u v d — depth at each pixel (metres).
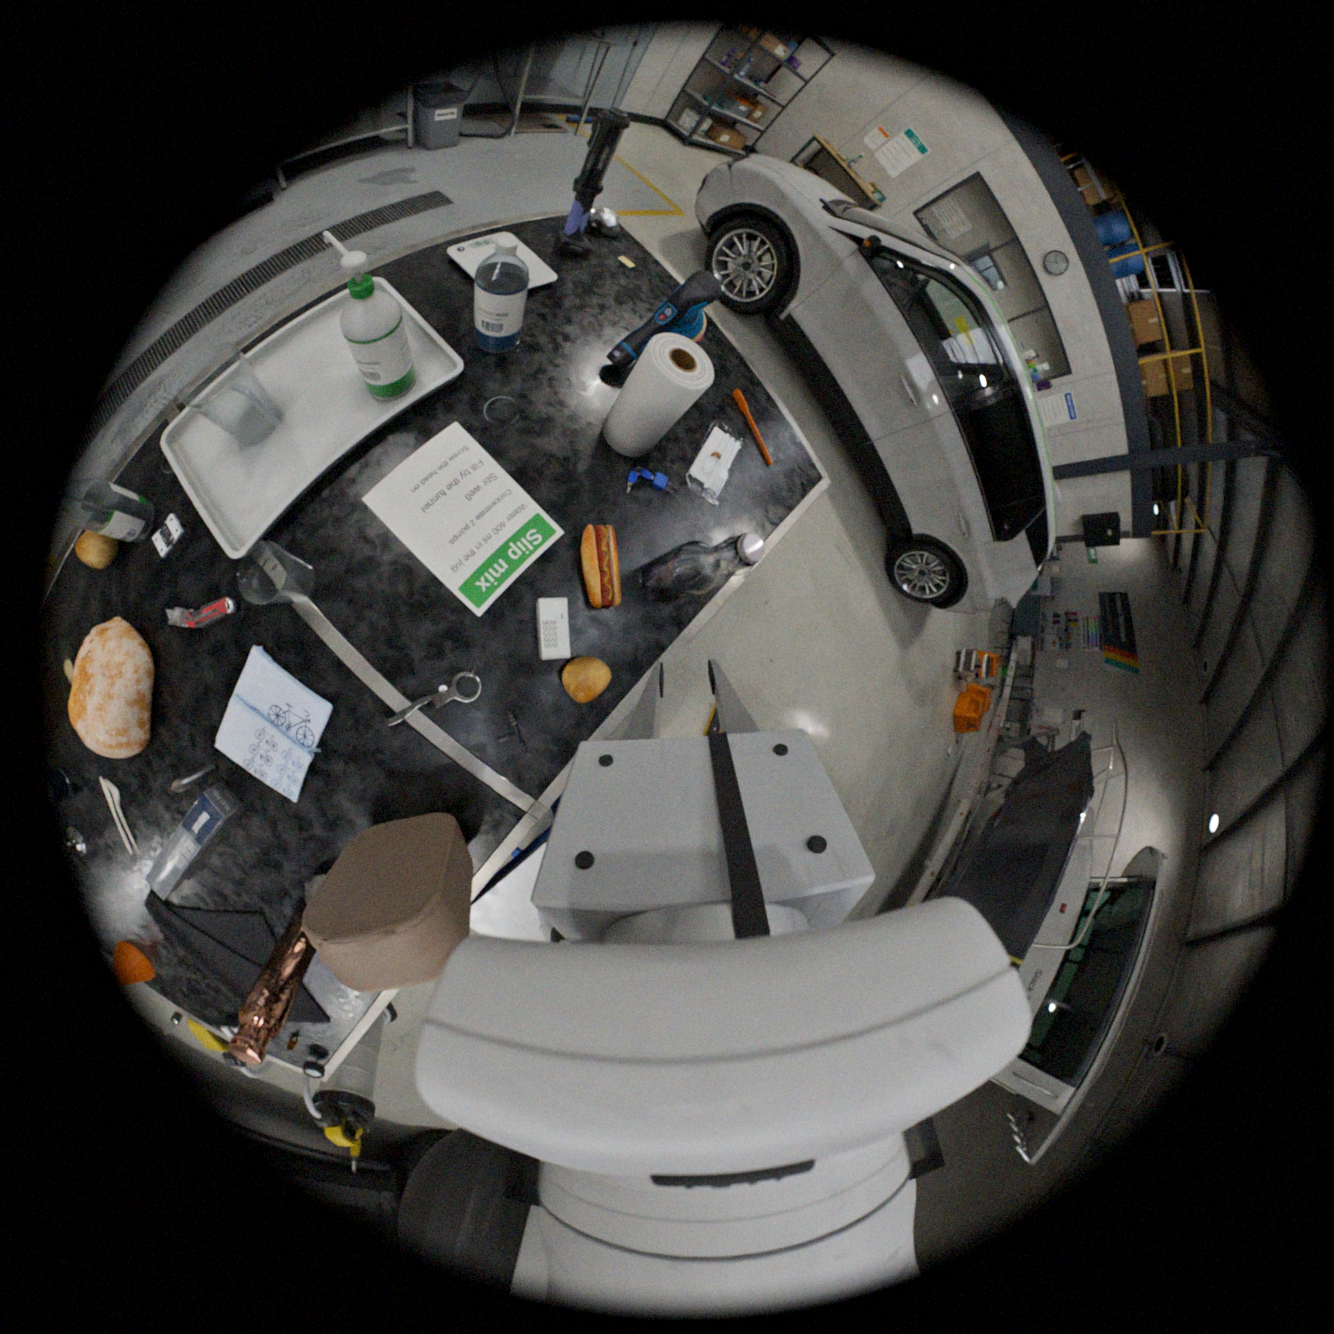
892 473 1.873
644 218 1.144
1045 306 1.359
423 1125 0.769
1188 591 3.001
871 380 1.458
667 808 0.105
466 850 0.424
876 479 2.026
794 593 1.981
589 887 0.080
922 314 1.591
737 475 0.710
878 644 2.577
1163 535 4.056
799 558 1.987
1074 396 1.866
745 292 1.399
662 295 0.554
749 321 1.658
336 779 0.362
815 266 1.039
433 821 0.421
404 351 0.275
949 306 2.164
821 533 2.091
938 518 1.877
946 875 3.124
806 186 0.697
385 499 0.373
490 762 0.501
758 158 0.632
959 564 1.984
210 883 0.194
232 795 0.245
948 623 3.611
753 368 0.712
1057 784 2.619
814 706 2.170
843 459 2.212
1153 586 4.162
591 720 0.590
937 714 3.600
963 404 1.220
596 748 0.134
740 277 1.339
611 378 0.533
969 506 1.632
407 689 0.425
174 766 0.178
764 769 0.119
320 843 0.338
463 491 0.437
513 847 0.525
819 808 0.100
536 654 0.531
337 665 0.361
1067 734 4.830
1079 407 1.906
